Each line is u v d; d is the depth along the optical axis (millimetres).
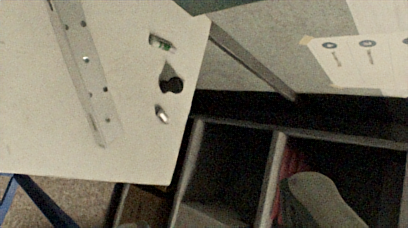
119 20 397
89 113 364
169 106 487
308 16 458
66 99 352
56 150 349
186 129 1265
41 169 337
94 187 1377
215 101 1443
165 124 484
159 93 467
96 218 1402
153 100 458
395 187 924
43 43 324
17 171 317
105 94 387
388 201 927
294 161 1012
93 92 374
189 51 511
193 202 1180
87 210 1360
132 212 1320
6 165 308
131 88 424
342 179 1042
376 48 499
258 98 1131
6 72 299
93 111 353
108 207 1450
